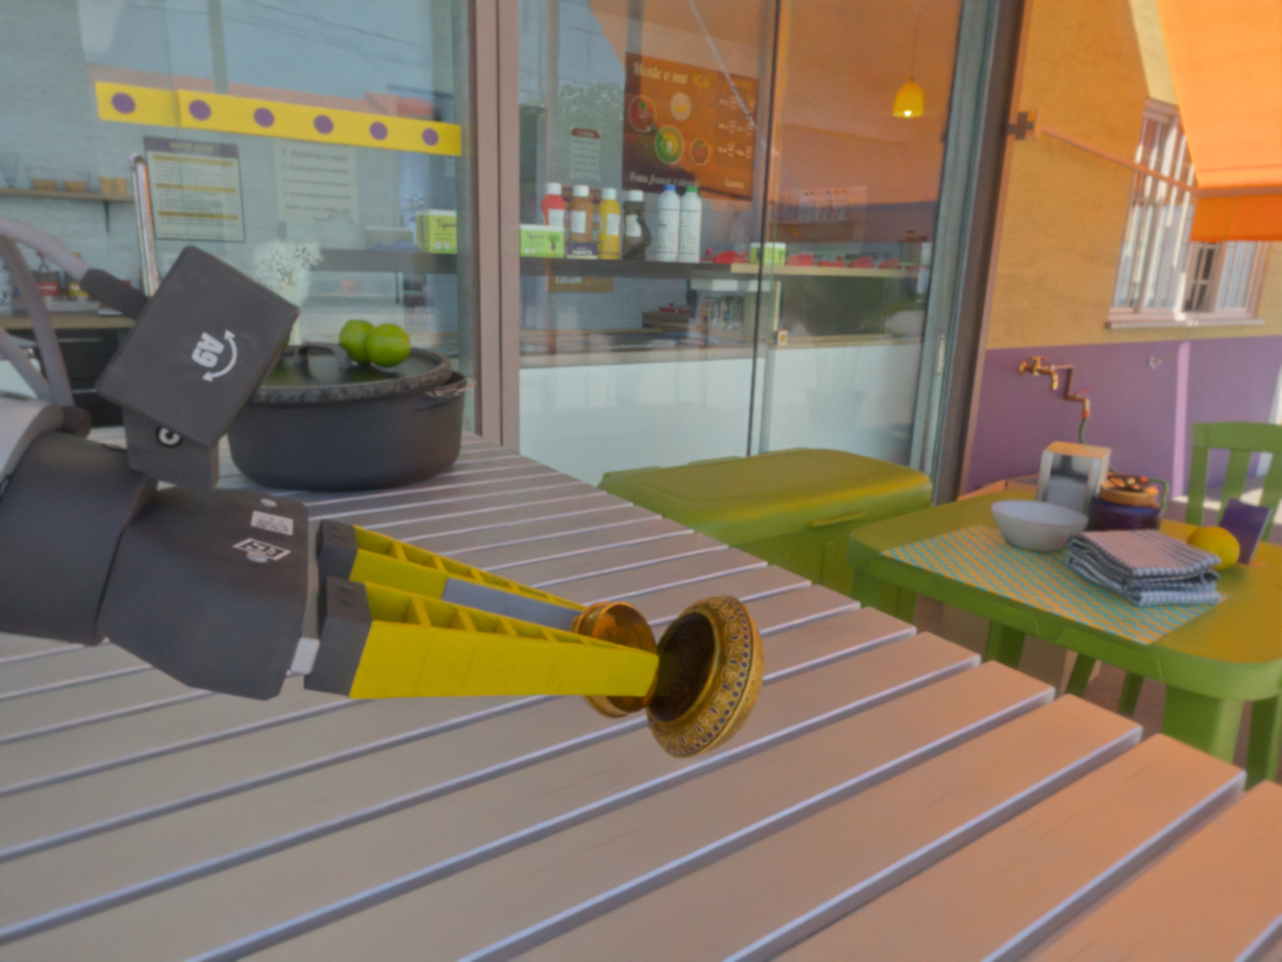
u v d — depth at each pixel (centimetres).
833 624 65.7
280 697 52.2
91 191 393.9
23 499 22.1
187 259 21.7
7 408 22.7
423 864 38.2
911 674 57.9
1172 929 35.9
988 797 44.5
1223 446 209.9
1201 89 357.6
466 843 39.7
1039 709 53.8
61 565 22.3
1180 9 338.1
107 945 33.2
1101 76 342.2
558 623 32.9
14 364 26.2
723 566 77.7
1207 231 396.4
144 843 39.0
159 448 24.1
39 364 259.4
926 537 155.6
